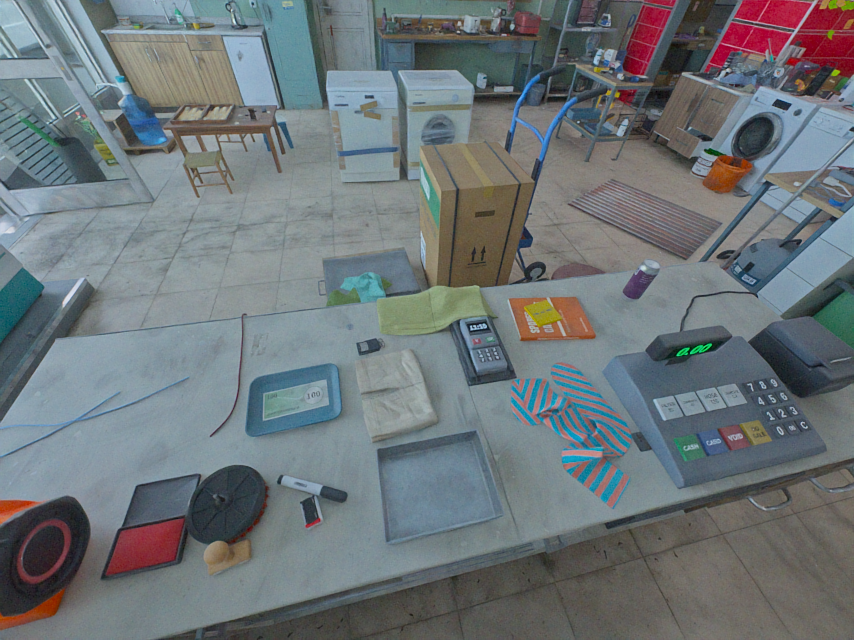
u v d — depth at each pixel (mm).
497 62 5319
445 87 2905
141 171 3403
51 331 1911
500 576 1302
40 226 2710
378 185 3402
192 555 548
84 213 2859
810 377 762
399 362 810
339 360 817
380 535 577
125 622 492
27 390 732
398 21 4570
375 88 2804
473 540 578
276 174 3475
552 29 5144
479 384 785
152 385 752
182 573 533
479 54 5189
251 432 678
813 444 689
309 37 4280
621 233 2979
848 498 1551
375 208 3100
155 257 2507
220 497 549
